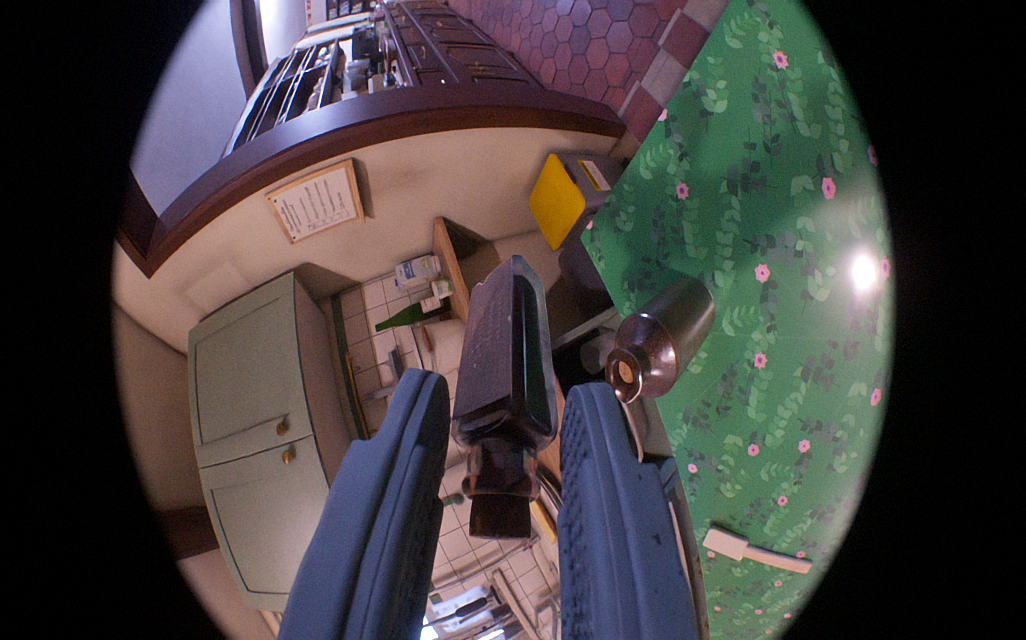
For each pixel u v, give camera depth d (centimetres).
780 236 11.5
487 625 80.5
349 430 81.1
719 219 17.5
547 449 50.7
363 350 93.5
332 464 56.0
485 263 126.4
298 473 45.8
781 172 9.6
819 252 7.5
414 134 58.8
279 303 59.4
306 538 38.7
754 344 16.0
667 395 28.5
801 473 8.4
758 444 15.1
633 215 27.8
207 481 25.6
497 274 11.2
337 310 95.2
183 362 42.3
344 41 200.1
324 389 71.0
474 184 90.4
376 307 101.6
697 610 32.2
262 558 27.3
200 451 27.9
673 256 24.0
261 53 88.1
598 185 87.8
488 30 153.7
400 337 100.5
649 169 23.6
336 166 52.5
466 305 85.8
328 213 62.8
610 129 90.0
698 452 23.9
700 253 20.6
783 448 11.6
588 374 91.5
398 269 101.0
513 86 73.0
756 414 15.7
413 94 56.7
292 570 31.4
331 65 136.3
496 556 77.4
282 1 93.7
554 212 93.0
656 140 21.4
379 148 57.7
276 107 114.2
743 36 6.9
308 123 43.4
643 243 27.6
